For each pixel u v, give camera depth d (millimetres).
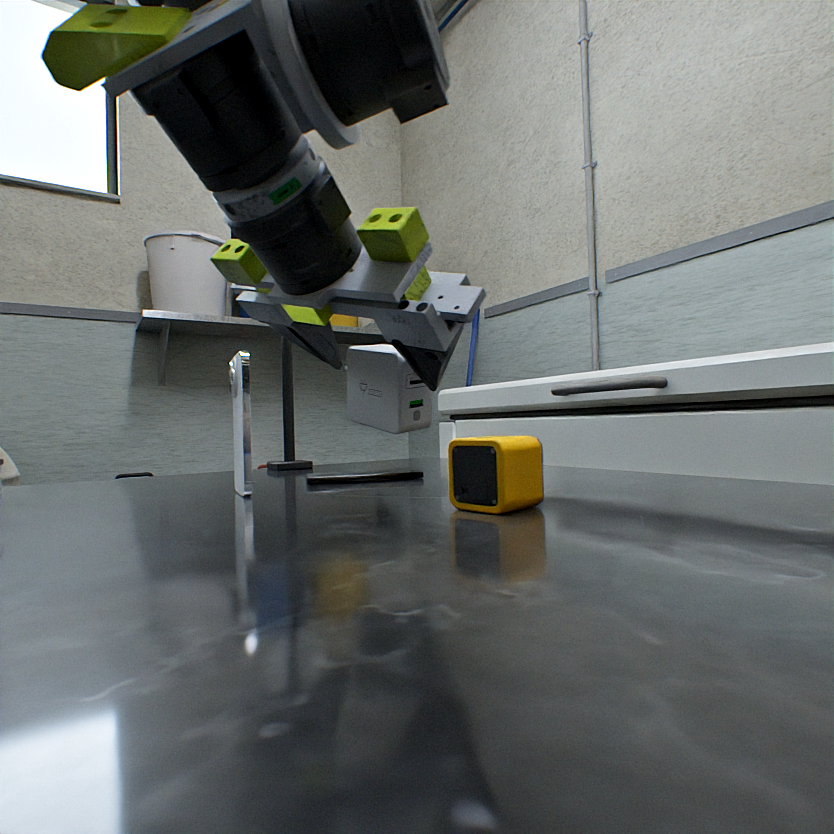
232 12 194
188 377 2154
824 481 604
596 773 100
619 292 1634
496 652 154
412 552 277
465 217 2286
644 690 130
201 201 2206
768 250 1277
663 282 1510
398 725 118
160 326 1980
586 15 1726
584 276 1747
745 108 1317
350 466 873
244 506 459
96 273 1992
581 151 1751
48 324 1906
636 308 1584
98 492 600
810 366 611
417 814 91
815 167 1193
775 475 647
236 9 195
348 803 94
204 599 210
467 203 2273
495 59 2108
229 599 209
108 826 90
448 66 2377
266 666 149
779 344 1260
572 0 1775
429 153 2516
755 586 206
